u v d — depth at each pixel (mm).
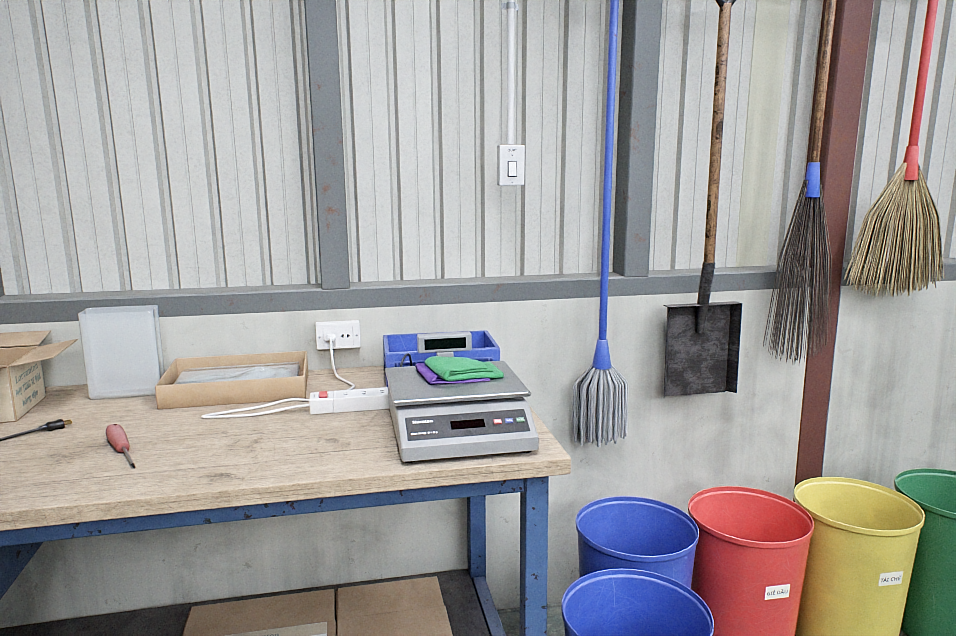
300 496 1378
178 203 2019
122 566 2106
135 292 2008
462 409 1512
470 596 2161
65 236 1991
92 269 2014
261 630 1970
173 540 2119
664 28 2183
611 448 2336
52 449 1539
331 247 2027
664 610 1777
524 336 2196
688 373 2273
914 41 2346
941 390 2536
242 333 2030
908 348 2473
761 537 2229
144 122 1959
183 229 2036
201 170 2012
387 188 2121
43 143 1925
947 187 2484
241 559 2172
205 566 2155
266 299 2023
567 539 2377
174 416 1721
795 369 2406
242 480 1383
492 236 2215
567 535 2373
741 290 2305
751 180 2339
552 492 2329
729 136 2295
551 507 2340
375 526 2234
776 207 2378
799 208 2192
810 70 2300
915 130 2212
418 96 2083
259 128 2033
